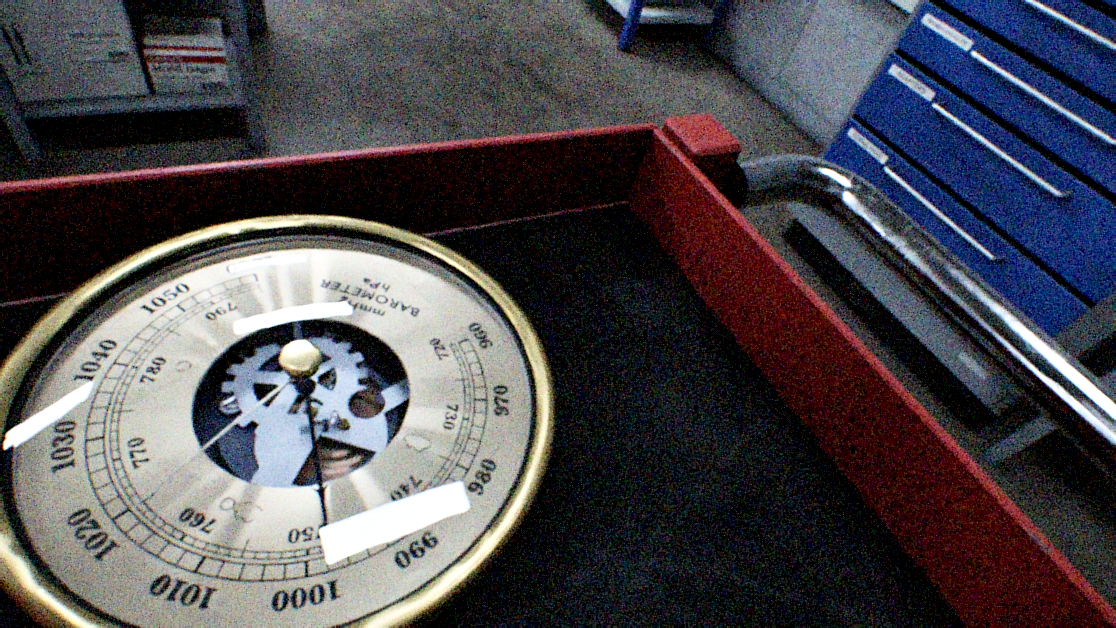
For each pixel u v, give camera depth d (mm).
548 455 149
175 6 1679
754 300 221
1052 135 1089
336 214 205
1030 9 1074
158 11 1669
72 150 1325
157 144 1399
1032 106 1105
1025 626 162
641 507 178
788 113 2274
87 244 172
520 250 240
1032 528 156
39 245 166
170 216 177
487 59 2033
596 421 195
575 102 1980
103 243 174
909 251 249
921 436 176
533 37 2224
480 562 128
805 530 186
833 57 2073
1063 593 152
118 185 164
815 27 2106
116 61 1231
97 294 150
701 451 196
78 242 170
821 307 197
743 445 202
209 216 183
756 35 2326
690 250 245
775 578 173
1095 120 1032
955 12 1283
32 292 175
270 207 191
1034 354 219
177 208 176
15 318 172
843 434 200
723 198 225
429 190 217
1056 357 217
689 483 187
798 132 2216
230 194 181
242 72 1310
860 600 175
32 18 1114
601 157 247
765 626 164
